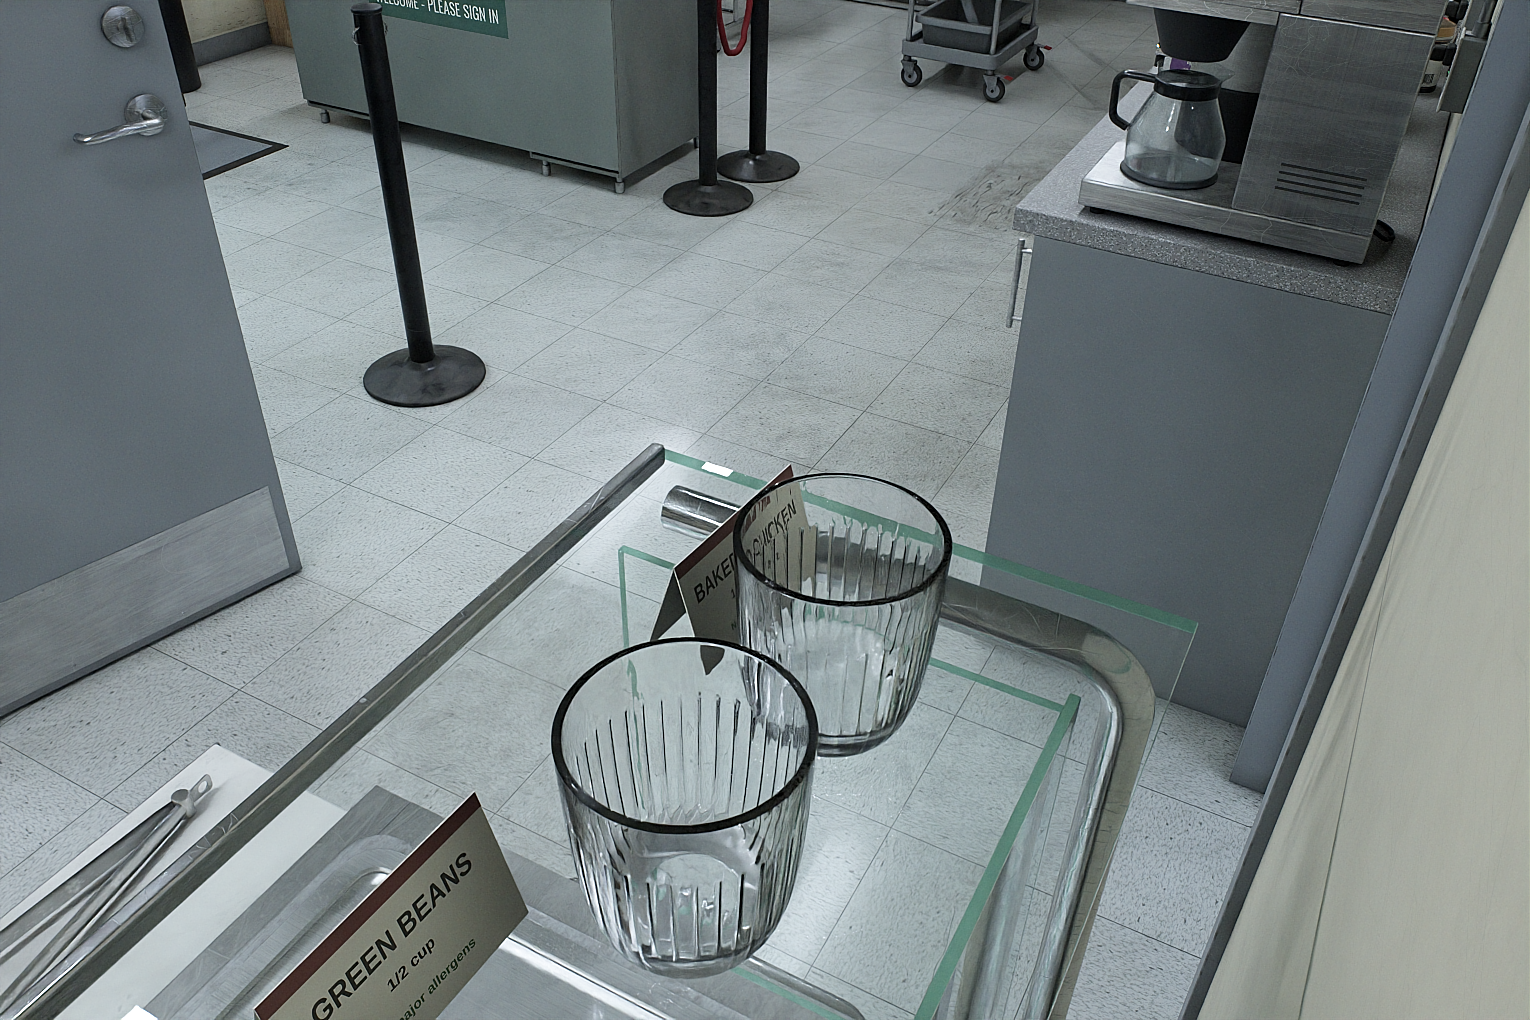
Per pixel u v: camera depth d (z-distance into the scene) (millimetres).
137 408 2200
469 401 3206
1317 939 531
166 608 2413
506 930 415
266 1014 338
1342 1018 411
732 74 5533
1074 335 2077
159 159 2047
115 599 2323
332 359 3364
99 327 2089
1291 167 1811
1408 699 500
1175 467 2115
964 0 5653
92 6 1877
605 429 3114
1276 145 1805
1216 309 1938
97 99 1937
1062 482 2238
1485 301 702
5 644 2199
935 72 5640
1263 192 1847
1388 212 2037
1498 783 307
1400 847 410
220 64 5464
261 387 3235
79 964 400
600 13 3977
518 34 4171
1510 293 601
